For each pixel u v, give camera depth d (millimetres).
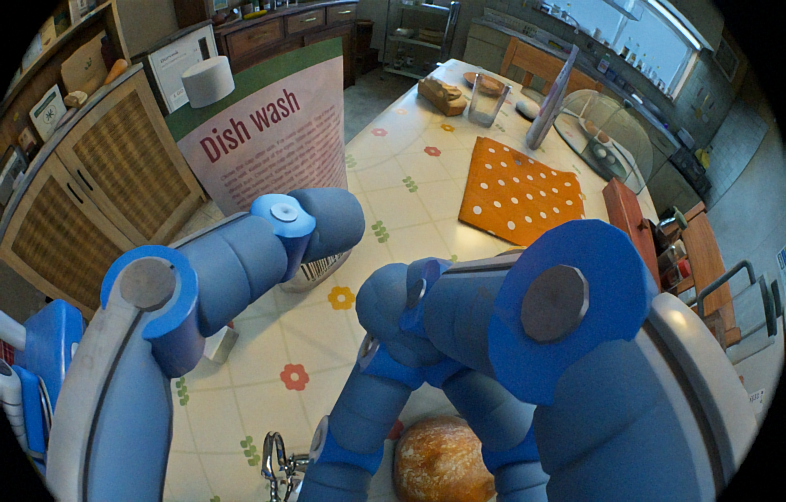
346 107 1678
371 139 377
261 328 222
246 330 219
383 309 54
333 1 1071
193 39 554
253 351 210
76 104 257
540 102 576
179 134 80
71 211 387
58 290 363
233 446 160
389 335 55
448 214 312
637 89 1062
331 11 1113
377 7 1638
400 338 55
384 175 337
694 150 947
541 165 386
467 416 50
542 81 1264
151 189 759
